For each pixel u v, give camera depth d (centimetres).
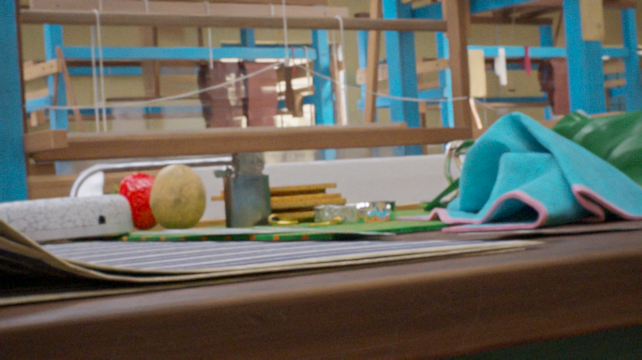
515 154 73.3
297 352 37.5
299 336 37.6
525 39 1234.9
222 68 858.4
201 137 375.0
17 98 304.8
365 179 363.0
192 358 35.6
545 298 43.3
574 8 416.8
